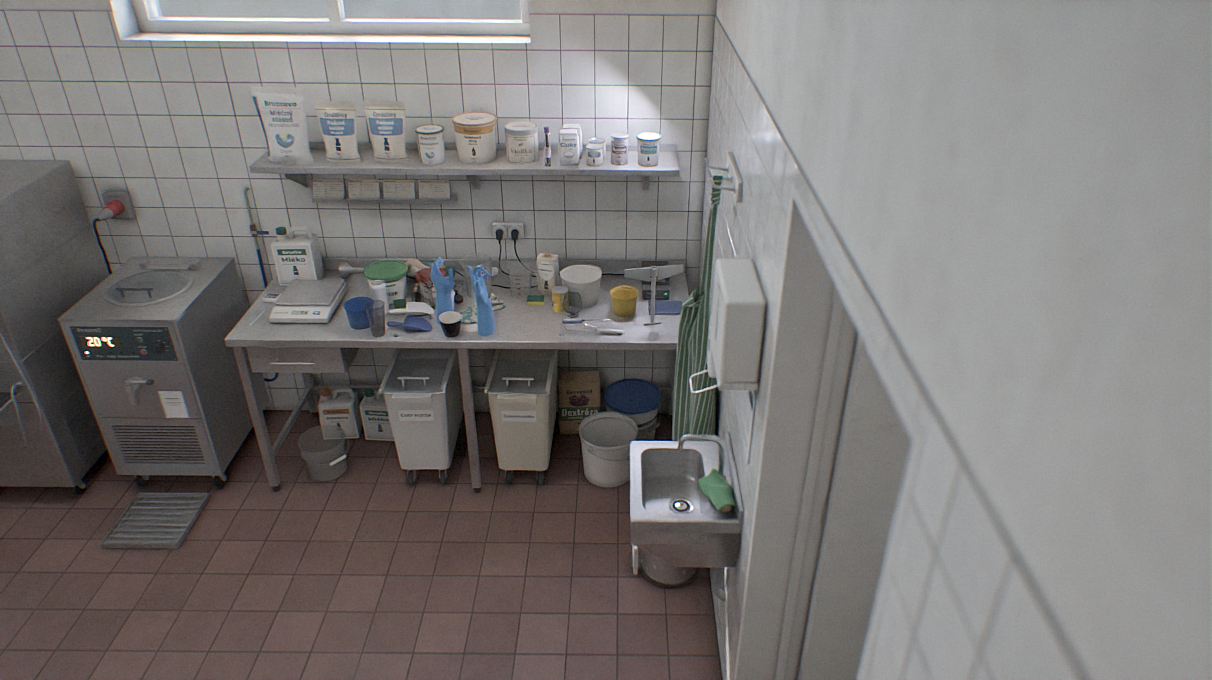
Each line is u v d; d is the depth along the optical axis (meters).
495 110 3.785
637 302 3.897
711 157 3.664
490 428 4.501
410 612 3.420
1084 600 0.729
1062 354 0.768
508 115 3.796
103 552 3.697
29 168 3.733
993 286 0.911
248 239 4.112
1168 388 0.620
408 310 3.794
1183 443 0.603
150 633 3.319
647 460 3.013
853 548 2.444
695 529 2.687
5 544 3.735
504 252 4.141
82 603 3.448
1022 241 0.846
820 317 2.096
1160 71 0.632
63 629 3.334
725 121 3.187
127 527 3.826
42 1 3.565
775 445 2.300
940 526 1.040
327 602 3.461
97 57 3.675
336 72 3.703
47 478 3.863
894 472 2.310
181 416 3.779
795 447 2.303
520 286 4.031
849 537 2.420
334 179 3.951
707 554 2.774
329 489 4.067
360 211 4.035
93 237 4.013
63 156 3.903
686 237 4.095
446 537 3.790
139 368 3.650
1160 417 0.629
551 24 3.596
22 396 3.631
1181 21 0.609
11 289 3.474
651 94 3.745
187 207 4.030
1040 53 0.813
